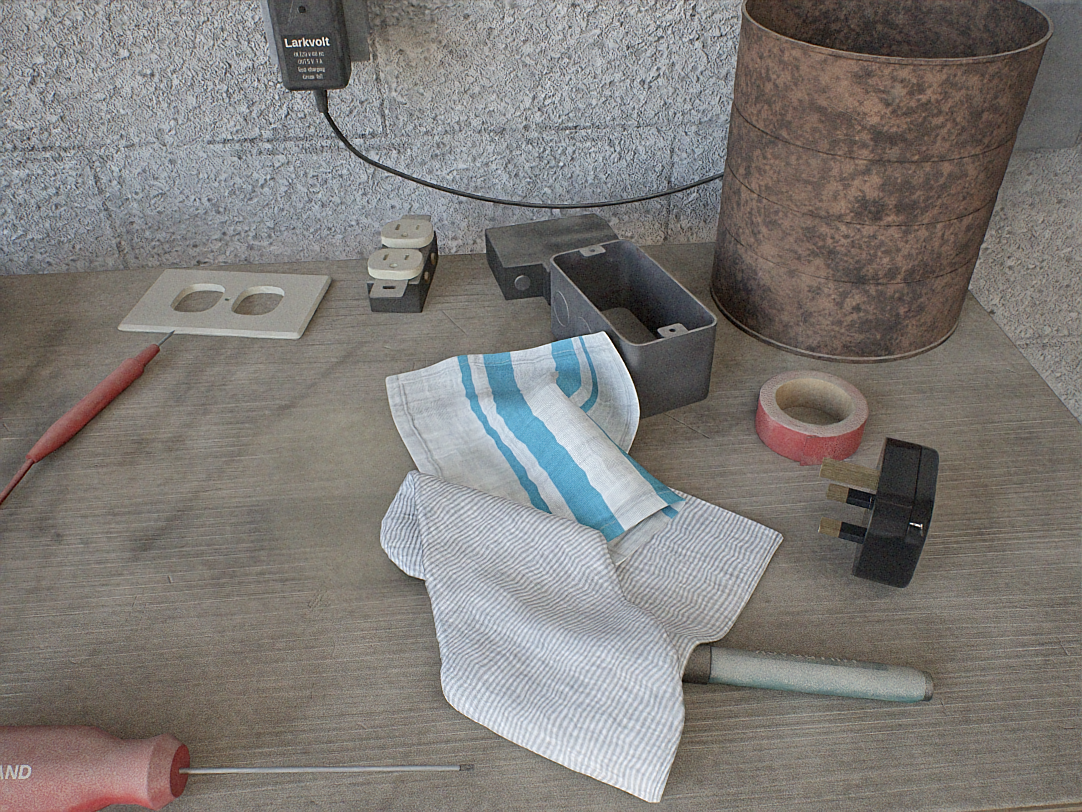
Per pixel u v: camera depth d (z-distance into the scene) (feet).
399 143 2.090
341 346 1.761
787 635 1.220
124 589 1.294
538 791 1.053
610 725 1.045
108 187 2.103
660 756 1.014
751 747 1.093
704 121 2.106
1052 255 2.407
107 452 1.526
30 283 1.960
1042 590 1.275
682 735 1.106
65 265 2.212
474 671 1.124
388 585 1.295
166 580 1.306
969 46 1.709
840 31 1.802
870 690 1.114
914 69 1.364
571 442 1.407
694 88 2.055
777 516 1.393
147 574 1.316
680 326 1.521
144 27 1.889
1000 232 2.352
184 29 1.897
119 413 1.607
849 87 1.408
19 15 1.857
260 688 1.164
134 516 1.408
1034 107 1.976
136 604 1.273
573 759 1.045
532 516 1.326
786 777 1.063
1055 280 2.458
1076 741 1.094
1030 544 1.342
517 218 2.224
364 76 1.985
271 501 1.430
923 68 1.362
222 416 1.597
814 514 1.395
